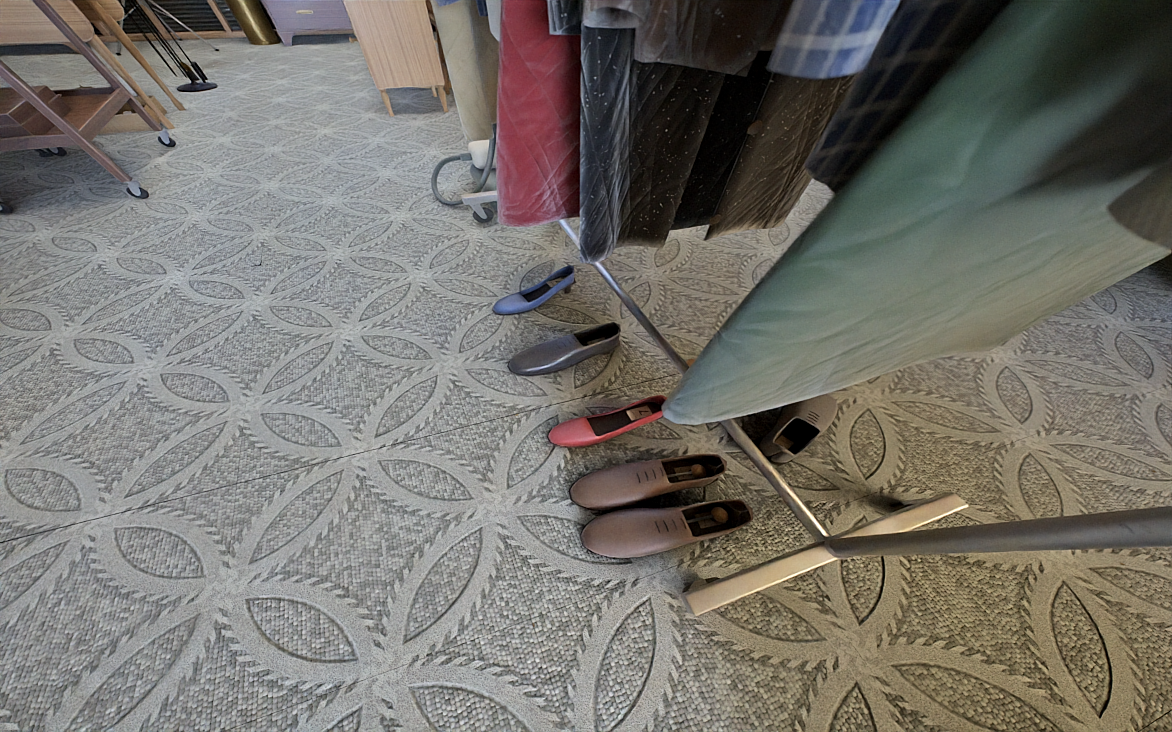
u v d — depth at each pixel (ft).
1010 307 1.201
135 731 1.823
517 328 3.635
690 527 2.418
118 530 2.404
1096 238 0.827
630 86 1.460
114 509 2.486
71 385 3.113
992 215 0.636
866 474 2.741
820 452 2.847
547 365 3.199
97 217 4.767
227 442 2.810
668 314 3.803
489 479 2.664
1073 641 2.122
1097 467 2.810
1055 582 2.312
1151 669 2.048
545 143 1.910
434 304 3.834
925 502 2.208
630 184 1.883
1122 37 0.411
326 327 3.596
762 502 2.595
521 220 2.253
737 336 0.953
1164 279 4.340
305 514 2.488
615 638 2.092
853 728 1.877
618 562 2.338
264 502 2.533
